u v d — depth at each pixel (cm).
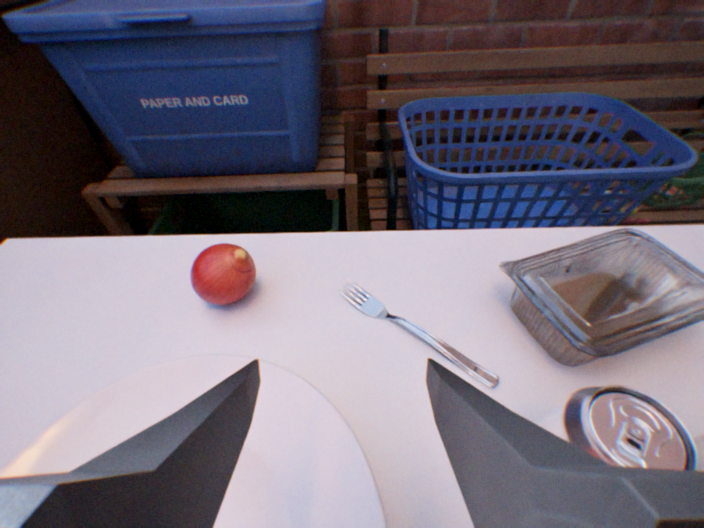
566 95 91.9
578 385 32.0
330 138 99.7
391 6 93.0
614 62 92.9
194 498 7.9
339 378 33.2
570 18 95.6
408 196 98.4
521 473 6.8
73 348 36.6
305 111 74.2
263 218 136.1
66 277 44.1
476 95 97.6
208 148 80.9
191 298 41.0
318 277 42.7
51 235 86.5
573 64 93.1
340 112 114.2
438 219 77.8
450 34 98.1
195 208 126.4
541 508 6.3
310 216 135.7
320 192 128.2
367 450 28.7
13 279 44.2
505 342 35.4
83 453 24.6
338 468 22.9
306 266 44.1
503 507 7.5
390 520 25.3
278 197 129.6
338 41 98.9
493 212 73.9
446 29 97.1
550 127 103.2
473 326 36.9
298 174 86.2
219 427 8.9
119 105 72.4
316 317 38.4
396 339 36.1
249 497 25.1
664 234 46.1
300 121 75.9
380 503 20.9
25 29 59.4
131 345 36.7
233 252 35.6
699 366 32.9
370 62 92.4
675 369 32.7
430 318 37.8
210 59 65.5
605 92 97.5
